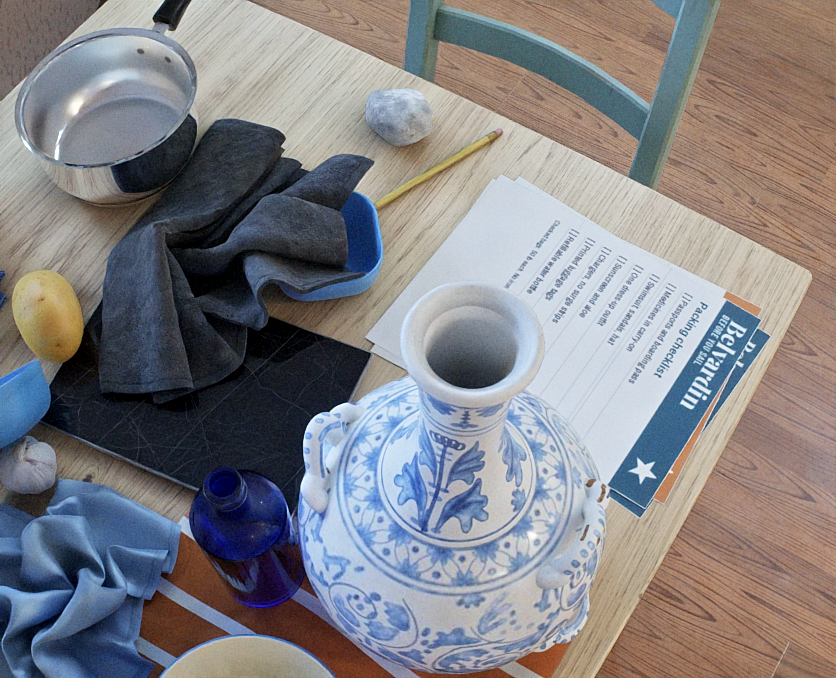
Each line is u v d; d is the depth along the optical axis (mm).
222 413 899
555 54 1306
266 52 1109
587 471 716
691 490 877
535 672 804
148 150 936
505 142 1048
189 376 896
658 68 2104
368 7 2184
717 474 1694
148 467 877
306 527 713
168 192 1012
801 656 1550
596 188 1022
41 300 887
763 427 1732
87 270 982
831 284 1863
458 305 550
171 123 1054
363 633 696
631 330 947
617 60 2113
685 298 962
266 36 1120
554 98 2063
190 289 923
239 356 917
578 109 2050
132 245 935
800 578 1609
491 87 2076
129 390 901
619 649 1563
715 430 902
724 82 2088
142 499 875
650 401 914
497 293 544
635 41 2139
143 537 851
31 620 791
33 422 847
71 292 913
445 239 995
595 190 1021
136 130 1051
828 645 1556
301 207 944
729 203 1945
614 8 2185
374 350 939
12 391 819
